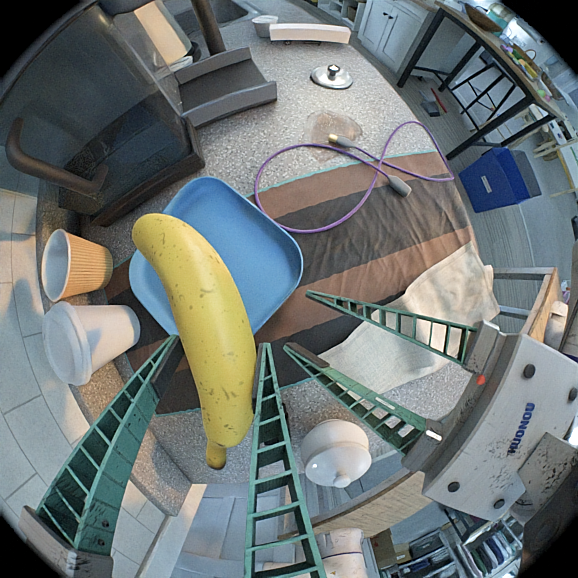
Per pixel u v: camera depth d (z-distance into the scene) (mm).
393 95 218
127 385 63
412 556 1243
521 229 1086
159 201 238
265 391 82
